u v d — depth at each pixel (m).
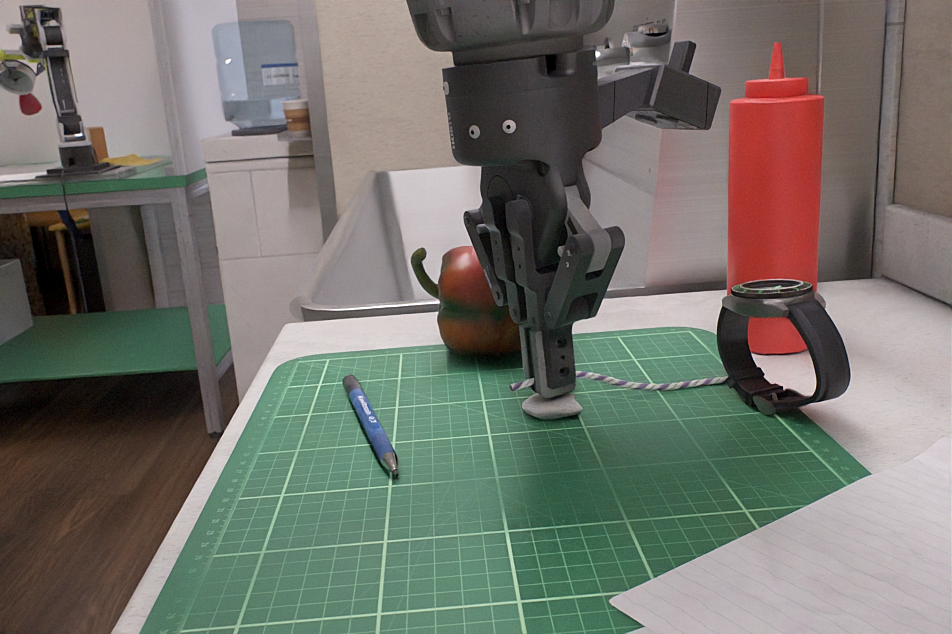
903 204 0.710
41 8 2.565
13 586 2.040
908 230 0.676
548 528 0.361
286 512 0.389
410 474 0.418
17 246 4.148
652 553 0.337
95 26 3.346
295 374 0.573
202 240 3.806
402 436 0.463
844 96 0.714
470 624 0.301
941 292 0.637
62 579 2.055
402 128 2.106
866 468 0.399
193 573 0.345
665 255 0.741
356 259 1.169
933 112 0.658
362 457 0.440
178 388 3.320
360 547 0.356
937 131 0.654
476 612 0.308
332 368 0.579
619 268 1.416
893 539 0.333
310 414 0.502
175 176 2.589
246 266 2.503
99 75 3.393
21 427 3.031
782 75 0.531
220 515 0.391
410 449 0.446
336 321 0.702
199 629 0.309
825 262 0.750
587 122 0.410
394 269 1.786
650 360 0.553
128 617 0.324
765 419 0.453
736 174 0.542
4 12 3.325
